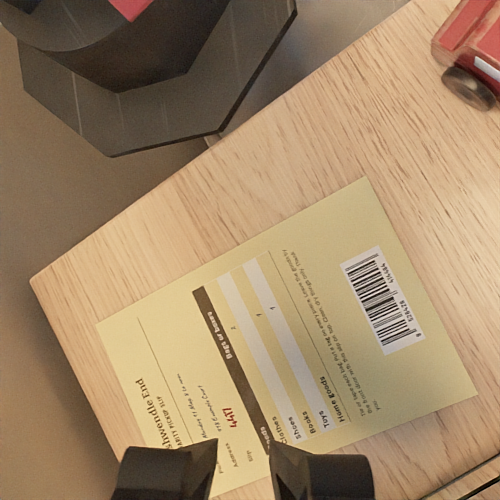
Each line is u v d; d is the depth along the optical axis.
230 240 0.356
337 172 0.331
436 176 0.313
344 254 0.331
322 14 0.679
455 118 0.309
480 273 0.308
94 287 0.391
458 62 0.279
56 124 0.606
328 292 0.335
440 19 0.309
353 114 0.327
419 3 0.312
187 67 0.347
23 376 0.379
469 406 0.312
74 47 0.292
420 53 0.313
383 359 0.326
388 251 0.322
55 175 0.549
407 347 0.321
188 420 0.370
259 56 0.335
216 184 0.358
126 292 0.383
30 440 0.356
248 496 0.359
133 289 0.381
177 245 0.368
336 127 0.331
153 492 0.157
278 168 0.343
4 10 0.306
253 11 0.335
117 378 0.388
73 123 0.380
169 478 0.160
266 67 0.726
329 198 0.332
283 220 0.344
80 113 0.378
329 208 0.332
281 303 0.346
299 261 0.340
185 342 0.369
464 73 0.277
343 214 0.330
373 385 0.329
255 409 0.354
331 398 0.337
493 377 0.307
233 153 0.353
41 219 0.491
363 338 0.329
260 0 0.333
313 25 0.689
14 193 0.478
